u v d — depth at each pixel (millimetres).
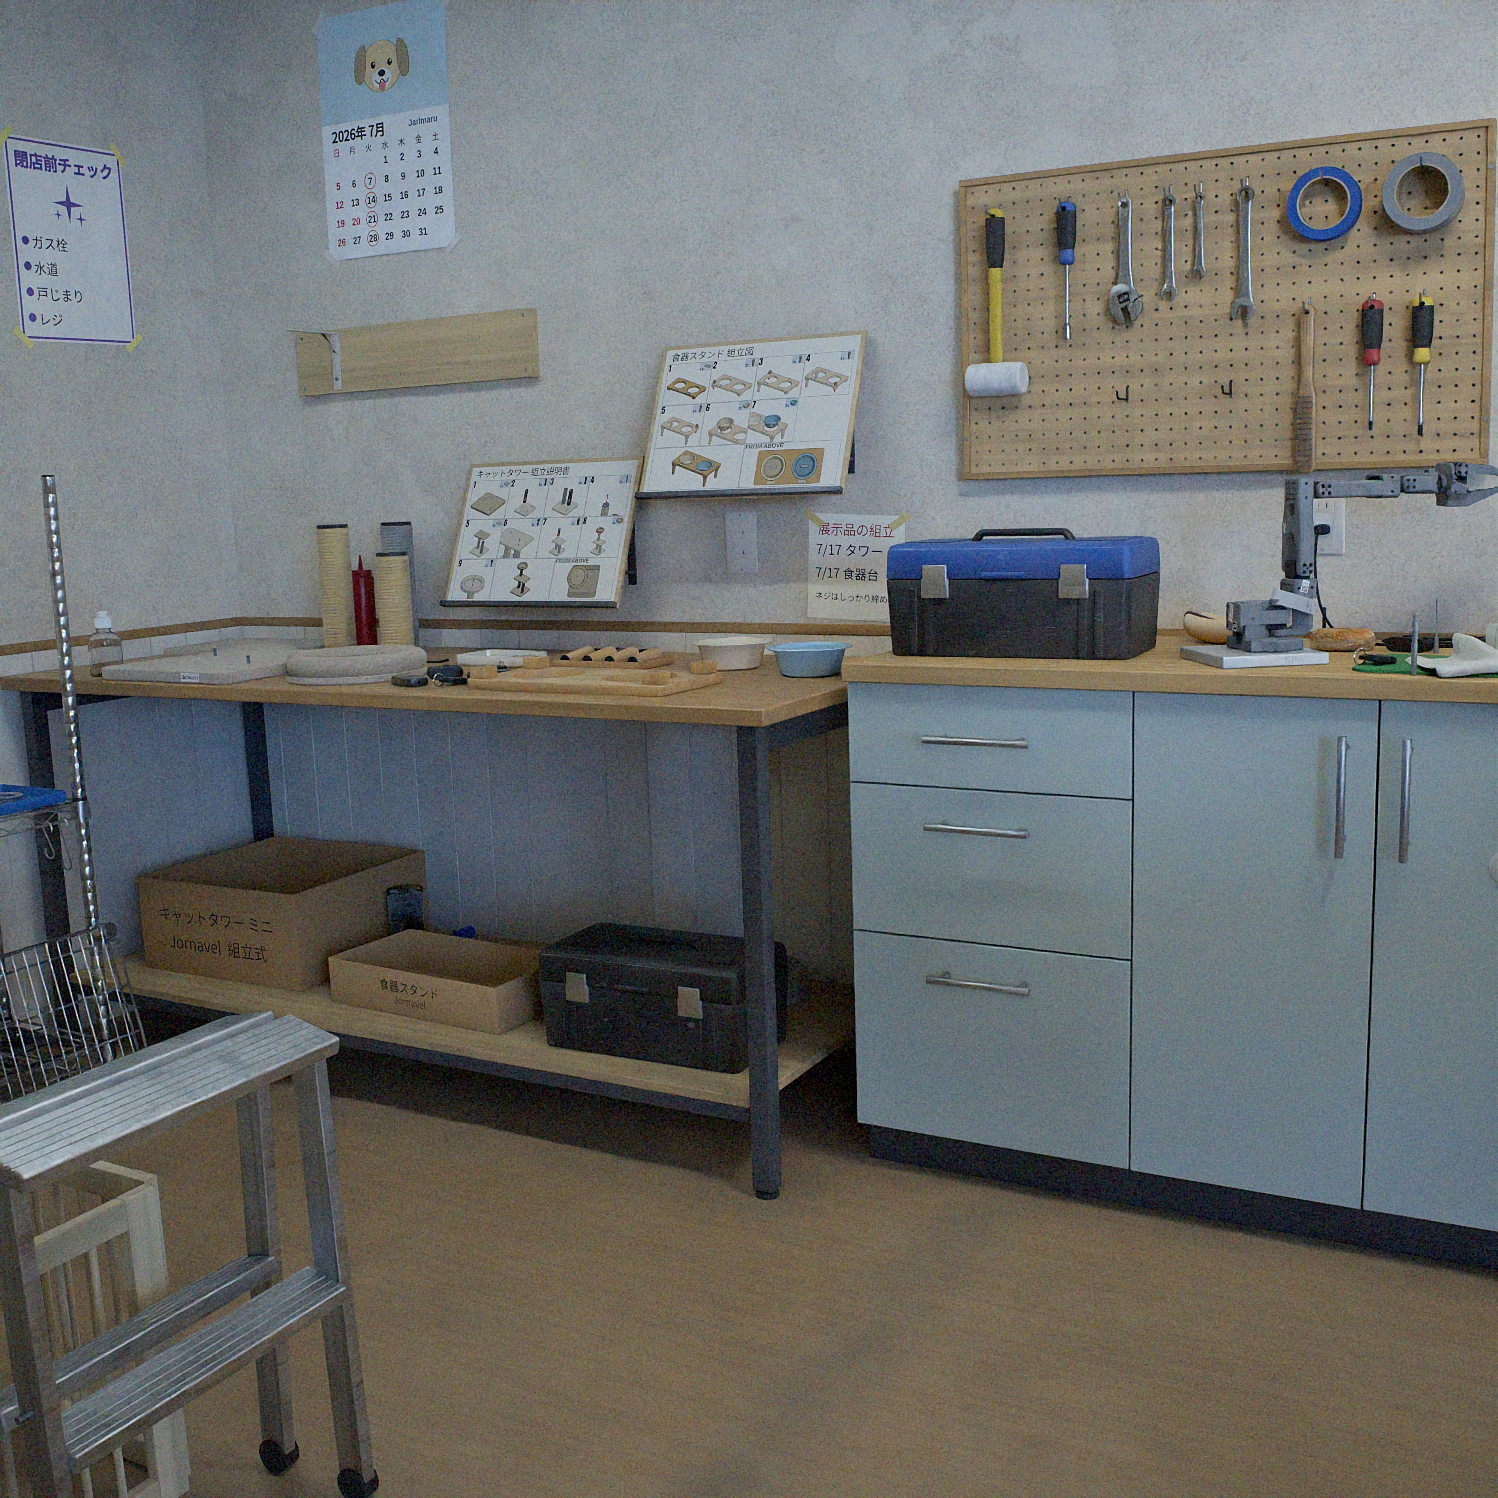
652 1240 2426
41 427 3336
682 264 3118
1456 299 2445
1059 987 2433
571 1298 2257
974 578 2498
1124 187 2663
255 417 3728
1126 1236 2383
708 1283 2288
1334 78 2499
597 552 3203
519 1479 1838
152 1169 2738
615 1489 1814
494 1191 2616
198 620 3737
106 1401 1515
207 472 3737
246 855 3639
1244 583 2693
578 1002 2781
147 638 3606
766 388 3005
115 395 3497
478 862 3603
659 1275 2316
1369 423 2515
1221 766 2261
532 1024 2952
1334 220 2512
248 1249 1821
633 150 3131
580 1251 2398
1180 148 2631
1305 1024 2259
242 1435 1938
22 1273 1401
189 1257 2410
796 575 3103
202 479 3725
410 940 3299
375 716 3686
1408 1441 1841
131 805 3589
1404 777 2101
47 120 3303
